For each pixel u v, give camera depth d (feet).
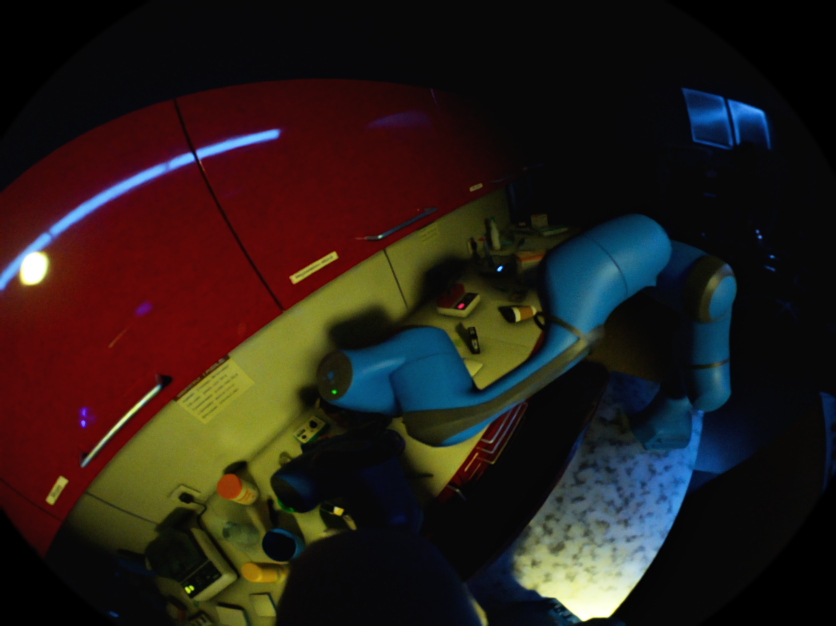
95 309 0.622
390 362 1.038
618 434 1.980
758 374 2.979
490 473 3.431
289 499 0.899
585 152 6.068
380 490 0.935
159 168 0.667
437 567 0.320
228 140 0.844
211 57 0.909
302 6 0.952
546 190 7.891
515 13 2.244
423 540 0.434
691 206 4.850
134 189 0.621
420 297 4.114
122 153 0.498
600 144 5.557
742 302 4.469
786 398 1.930
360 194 1.534
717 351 0.947
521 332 3.072
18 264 0.260
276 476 0.941
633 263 0.742
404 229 1.915
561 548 1.283
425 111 1.731
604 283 0.781
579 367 4.727
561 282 0.847
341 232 1.511
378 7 1.557
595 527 1.330
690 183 4.457
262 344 2.365
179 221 0.832
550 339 0.845
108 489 1.059
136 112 0.430
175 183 0.754
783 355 2.671
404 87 1.476
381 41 2.048
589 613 0.585
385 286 3.485
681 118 3.068
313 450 1.247
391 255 3.437
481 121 2.434
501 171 3.030
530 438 4.546
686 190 4.717
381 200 1.676
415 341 1.074
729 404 3.042
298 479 0.928
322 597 0.201
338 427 2.563
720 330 0.882
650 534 1.019
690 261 0.706
